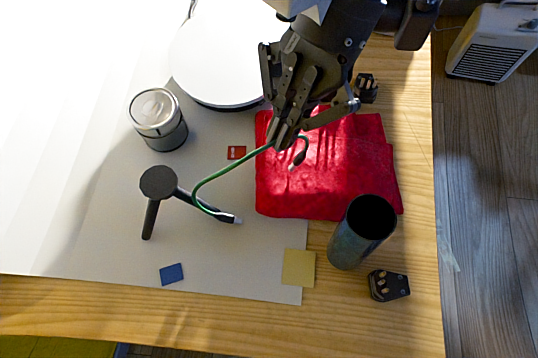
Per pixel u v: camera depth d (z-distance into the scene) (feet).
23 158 1.808
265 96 1.300
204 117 2.004
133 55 2.165
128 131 1.978
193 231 1.759
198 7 2.302
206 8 2.298
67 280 1.696
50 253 1.725
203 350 1.572
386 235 1.258
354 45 1.058
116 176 1.878
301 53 1.168
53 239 1.748
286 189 1.715
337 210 1.714
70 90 2.000
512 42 4.357
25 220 1.744
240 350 1.568
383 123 1.975
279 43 1.235
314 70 1.126
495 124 4.770
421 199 1.807
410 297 1.636
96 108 2.016
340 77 1.111
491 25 4.304
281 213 1.707
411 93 2.043
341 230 1.298
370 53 2.154
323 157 1.786
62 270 1.704
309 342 1.574
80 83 2.031
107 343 3.488
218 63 1.975
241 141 1.943
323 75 1.143
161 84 2.091
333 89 1.146
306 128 1.235
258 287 1.654
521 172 4.515
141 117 1.727
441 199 4.405
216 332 1.596
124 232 1.766
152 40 2.210
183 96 2.058
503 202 4.378
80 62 2.068
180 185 1.853
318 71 1.128
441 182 4.487
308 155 1.794
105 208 1.814
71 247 1.743
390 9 1.609
